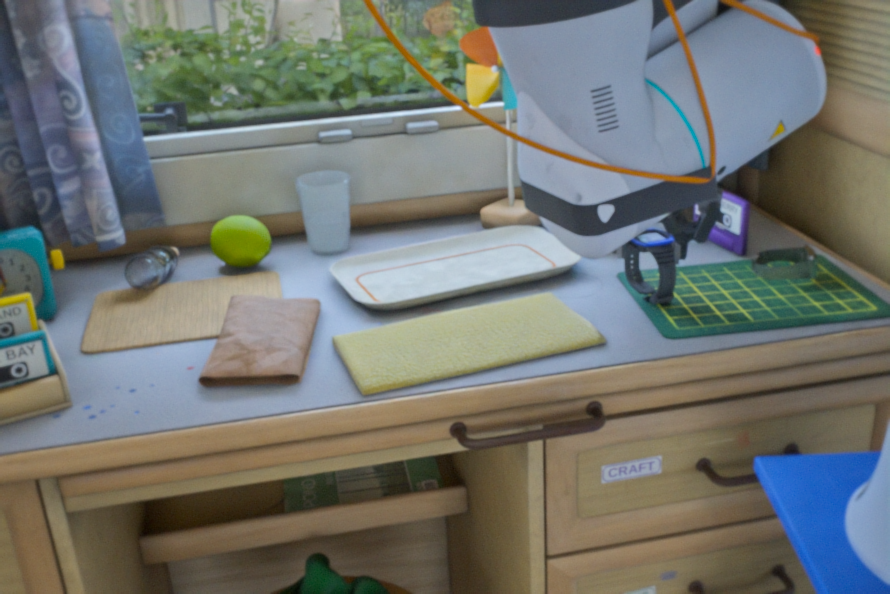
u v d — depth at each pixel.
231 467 0.850
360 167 1.251
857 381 0.973
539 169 0.666
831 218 1.188
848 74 1.119
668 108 0.653
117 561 1.057
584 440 0.930
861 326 0.943
